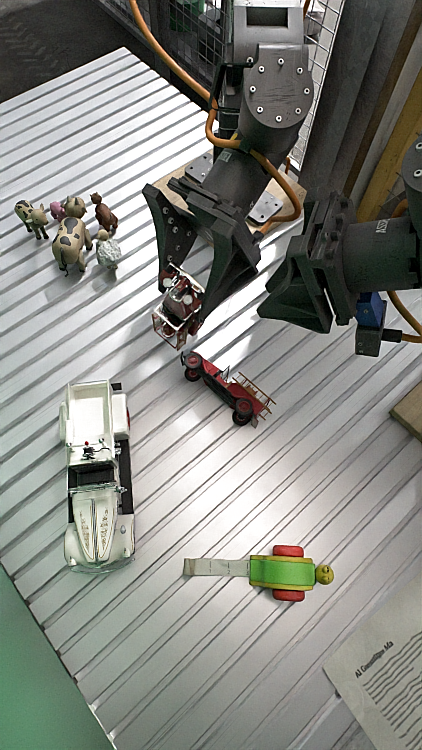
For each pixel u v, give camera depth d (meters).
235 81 0.423
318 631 0.557
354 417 0.690
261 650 0.547
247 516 0.624
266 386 0.695
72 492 0.552
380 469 0.657
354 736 0.512
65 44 2.242
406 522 0.626
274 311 0.433
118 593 0.570
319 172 1.248
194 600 0.568
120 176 0.874
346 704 0.523
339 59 1.000
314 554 0.595
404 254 0.323
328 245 0.335
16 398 0.689
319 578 0.553
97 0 2.160
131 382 0.692
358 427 0.671
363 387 0.698
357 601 0.572
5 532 0.597
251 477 0.647
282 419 0.685
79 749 0.433
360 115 1.038
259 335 0.733
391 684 0.534
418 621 0.563
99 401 0.629
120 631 0.552
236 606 0.568
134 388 0.690
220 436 0.661
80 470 0.574
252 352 0.722
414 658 0.545
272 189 0.846
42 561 0.583
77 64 2.177
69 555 0.540
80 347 0.715
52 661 0.516
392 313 0.757
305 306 0.400
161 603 0.577
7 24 2.301
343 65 1.001
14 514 0.607
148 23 2.063
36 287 0.761
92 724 0.496
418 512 0.622
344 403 0.686
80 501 0.550
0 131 0.919
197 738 0.510
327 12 2.418
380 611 0.568
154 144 0.914
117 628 0.553
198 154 0.905
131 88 0.987
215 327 0.738
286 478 0.636
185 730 0.513
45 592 0.568
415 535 0.608
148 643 0.547
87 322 0.737
